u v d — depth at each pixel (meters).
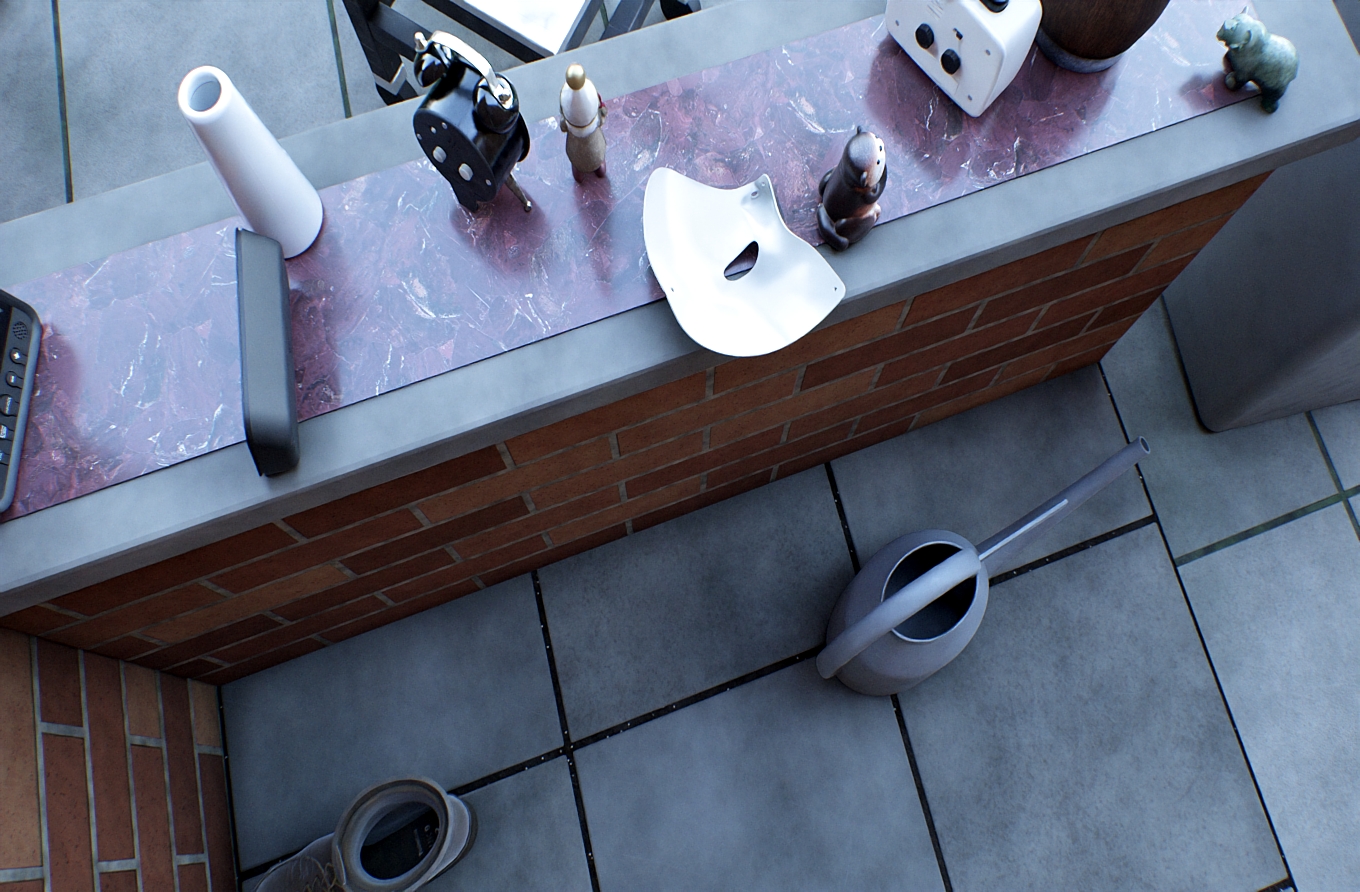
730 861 1.217
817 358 0.994
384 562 1.066
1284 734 1.276
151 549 0.750
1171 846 1.235
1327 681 1.296
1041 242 0.851
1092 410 1.393
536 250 0.811
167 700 1.126
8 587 0.728
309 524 0.901
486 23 1.134
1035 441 1.378
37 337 0.774
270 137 0.727
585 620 1.295
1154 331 1.429
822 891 1.210
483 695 1.265
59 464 0.751
